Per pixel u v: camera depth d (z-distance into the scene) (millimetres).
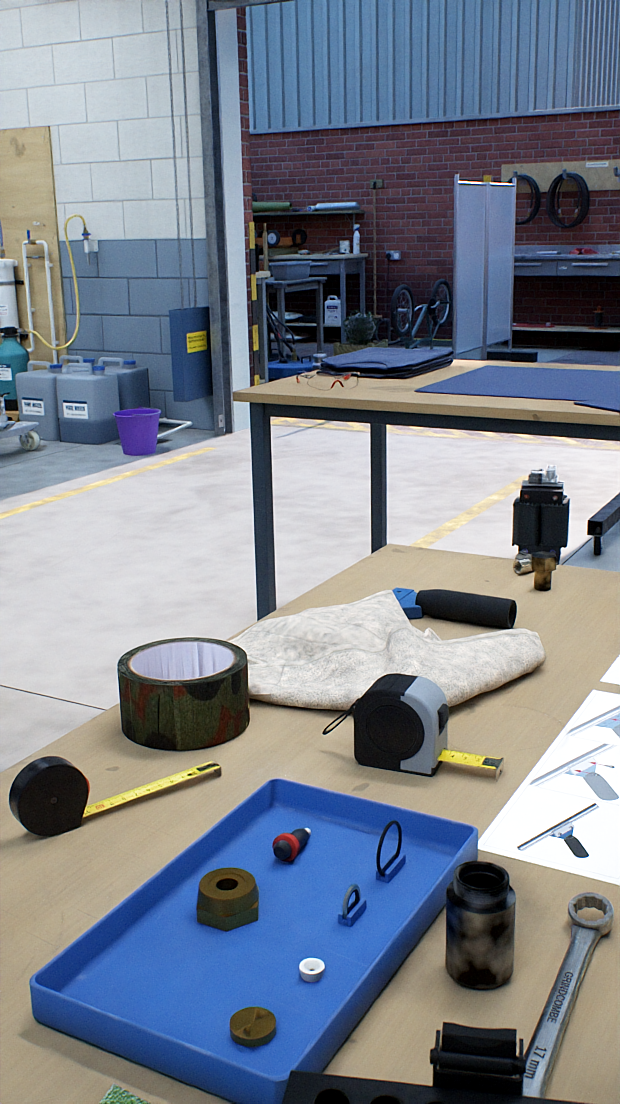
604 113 10127
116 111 6614
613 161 10174
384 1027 597
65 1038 594
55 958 619
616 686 1020
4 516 4934
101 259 6935
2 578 4063
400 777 863
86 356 7184
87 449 6374
